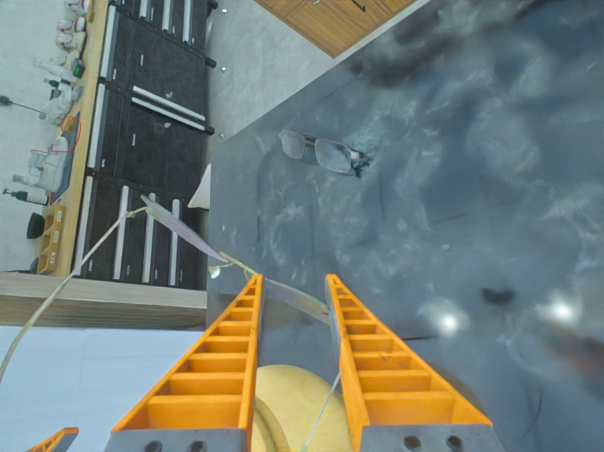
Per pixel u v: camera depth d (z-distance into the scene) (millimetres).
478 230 322
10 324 1966
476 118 342
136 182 2102
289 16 1749
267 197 529
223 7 3029
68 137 2091
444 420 126
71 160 1931
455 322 321
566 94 295
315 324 426
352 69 462
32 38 2424
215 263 588
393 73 417
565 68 299
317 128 485
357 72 455
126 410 1317
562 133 292
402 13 1744
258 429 240
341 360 150
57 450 245
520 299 290
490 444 107
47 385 1186
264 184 540
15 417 1115
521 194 304
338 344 152
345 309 169
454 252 332
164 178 2232
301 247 464
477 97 345
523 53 324
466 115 349
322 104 487
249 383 126
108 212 1960
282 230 494
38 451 253
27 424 1130
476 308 311
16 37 2360
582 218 273
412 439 107
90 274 1828
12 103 2244
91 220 1888
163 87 2388
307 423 254
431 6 399
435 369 325
